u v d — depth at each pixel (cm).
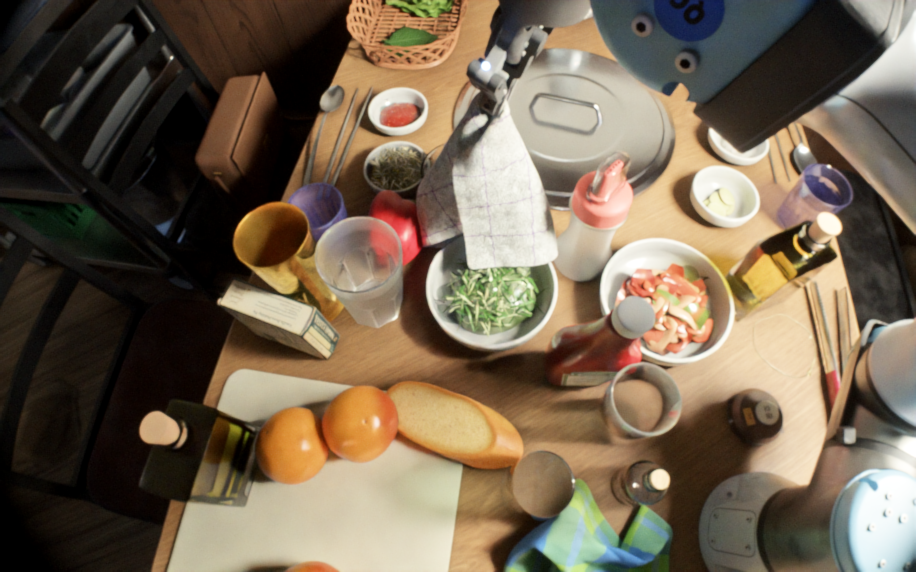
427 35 80.1
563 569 39.0
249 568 42.8
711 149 68.0
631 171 64.6
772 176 65.4
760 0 9.5
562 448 48.4
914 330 27.6
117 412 77.1
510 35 29.5
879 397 30.4
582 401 50.7
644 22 11.4
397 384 49.7
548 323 55.3
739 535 38.3
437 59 79.1
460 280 56.2
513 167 44.4
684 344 50.7
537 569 42.5
